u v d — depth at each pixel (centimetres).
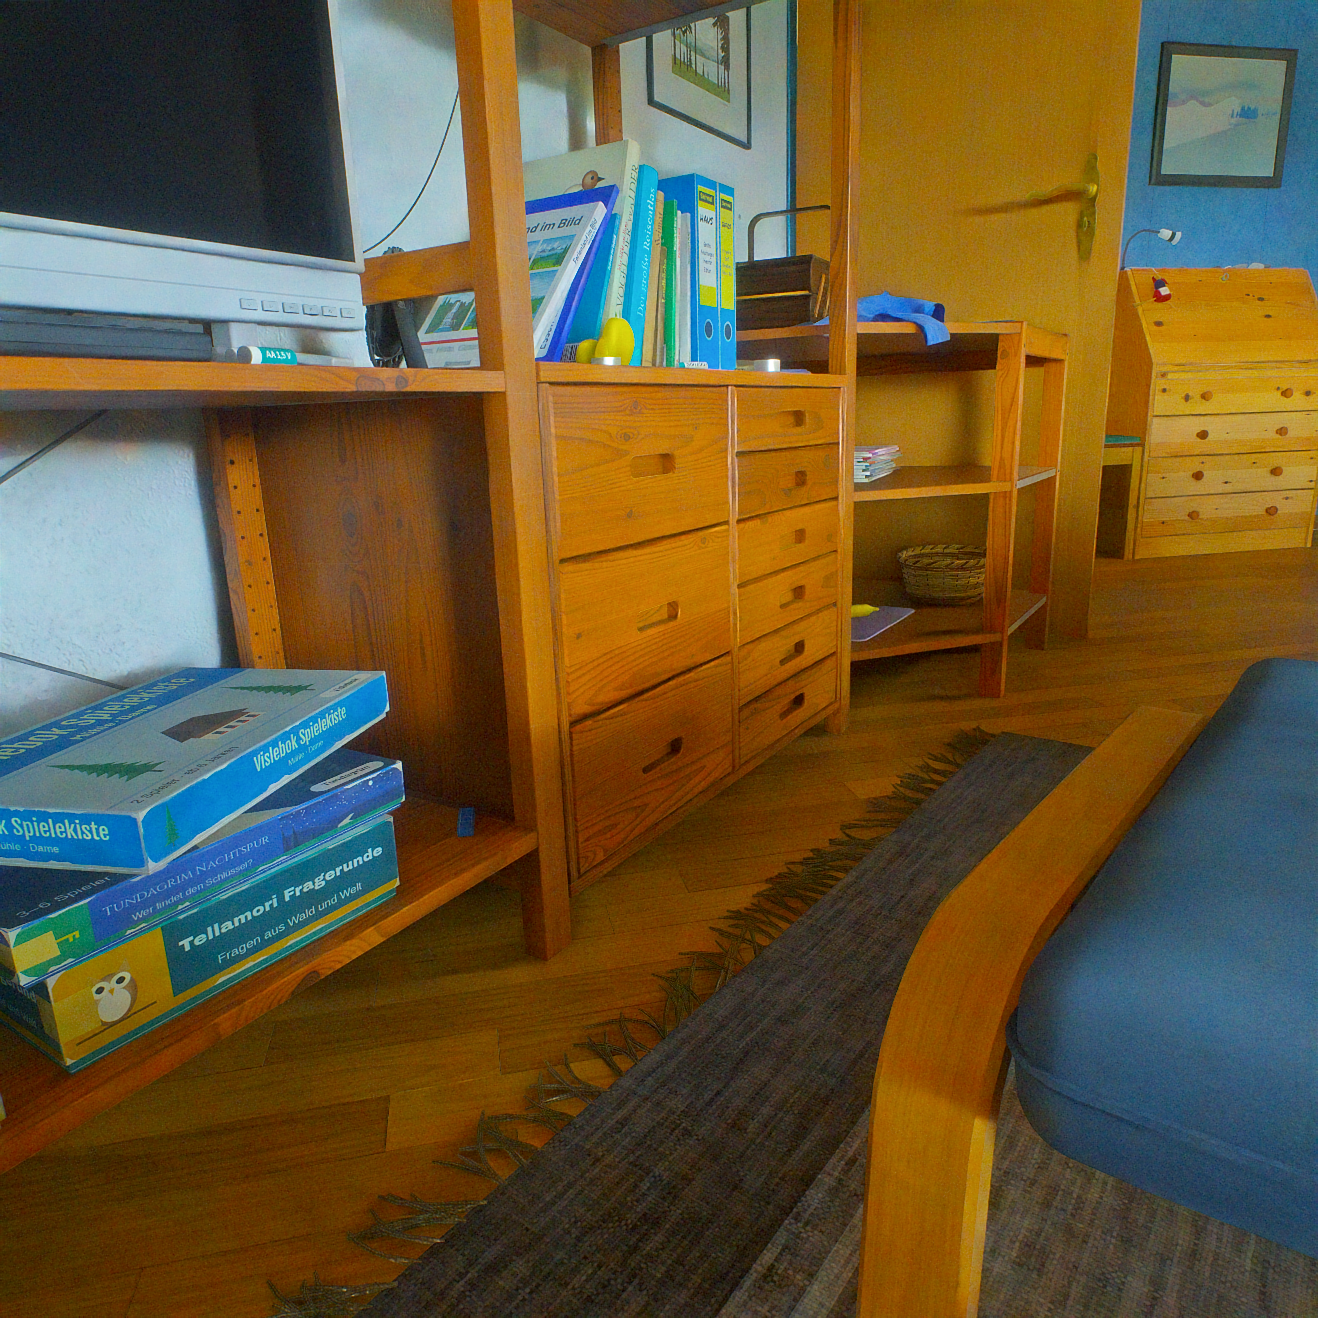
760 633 139.4
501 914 113.4
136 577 119.6
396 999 97.3
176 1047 66.5
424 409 100.5
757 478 133.1
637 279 138.5
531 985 99.0
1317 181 375.8
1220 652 219.3
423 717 112.2
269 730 79.8
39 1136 59.2
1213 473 349.3
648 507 110.3
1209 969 31.3
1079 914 36.1
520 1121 79.9
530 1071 86.0
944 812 136.5
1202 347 339.1
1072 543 230.1
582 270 129.6
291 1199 72.6
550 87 174.3
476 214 84.9
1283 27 357.3
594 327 131.5
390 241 147.4
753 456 131.4
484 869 92.5
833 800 143.3
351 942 79.1
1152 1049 30.6
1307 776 45.0
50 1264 67.6
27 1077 63.4
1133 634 238.7
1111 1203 69.2
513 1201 71.0
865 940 104.4
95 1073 63.6
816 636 157.8
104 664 117.4
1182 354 336.6
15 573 107.8
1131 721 66.8
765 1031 89.6
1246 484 353.6
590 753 105.8
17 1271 67.1
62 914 61.0
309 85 82.3
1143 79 350.2
